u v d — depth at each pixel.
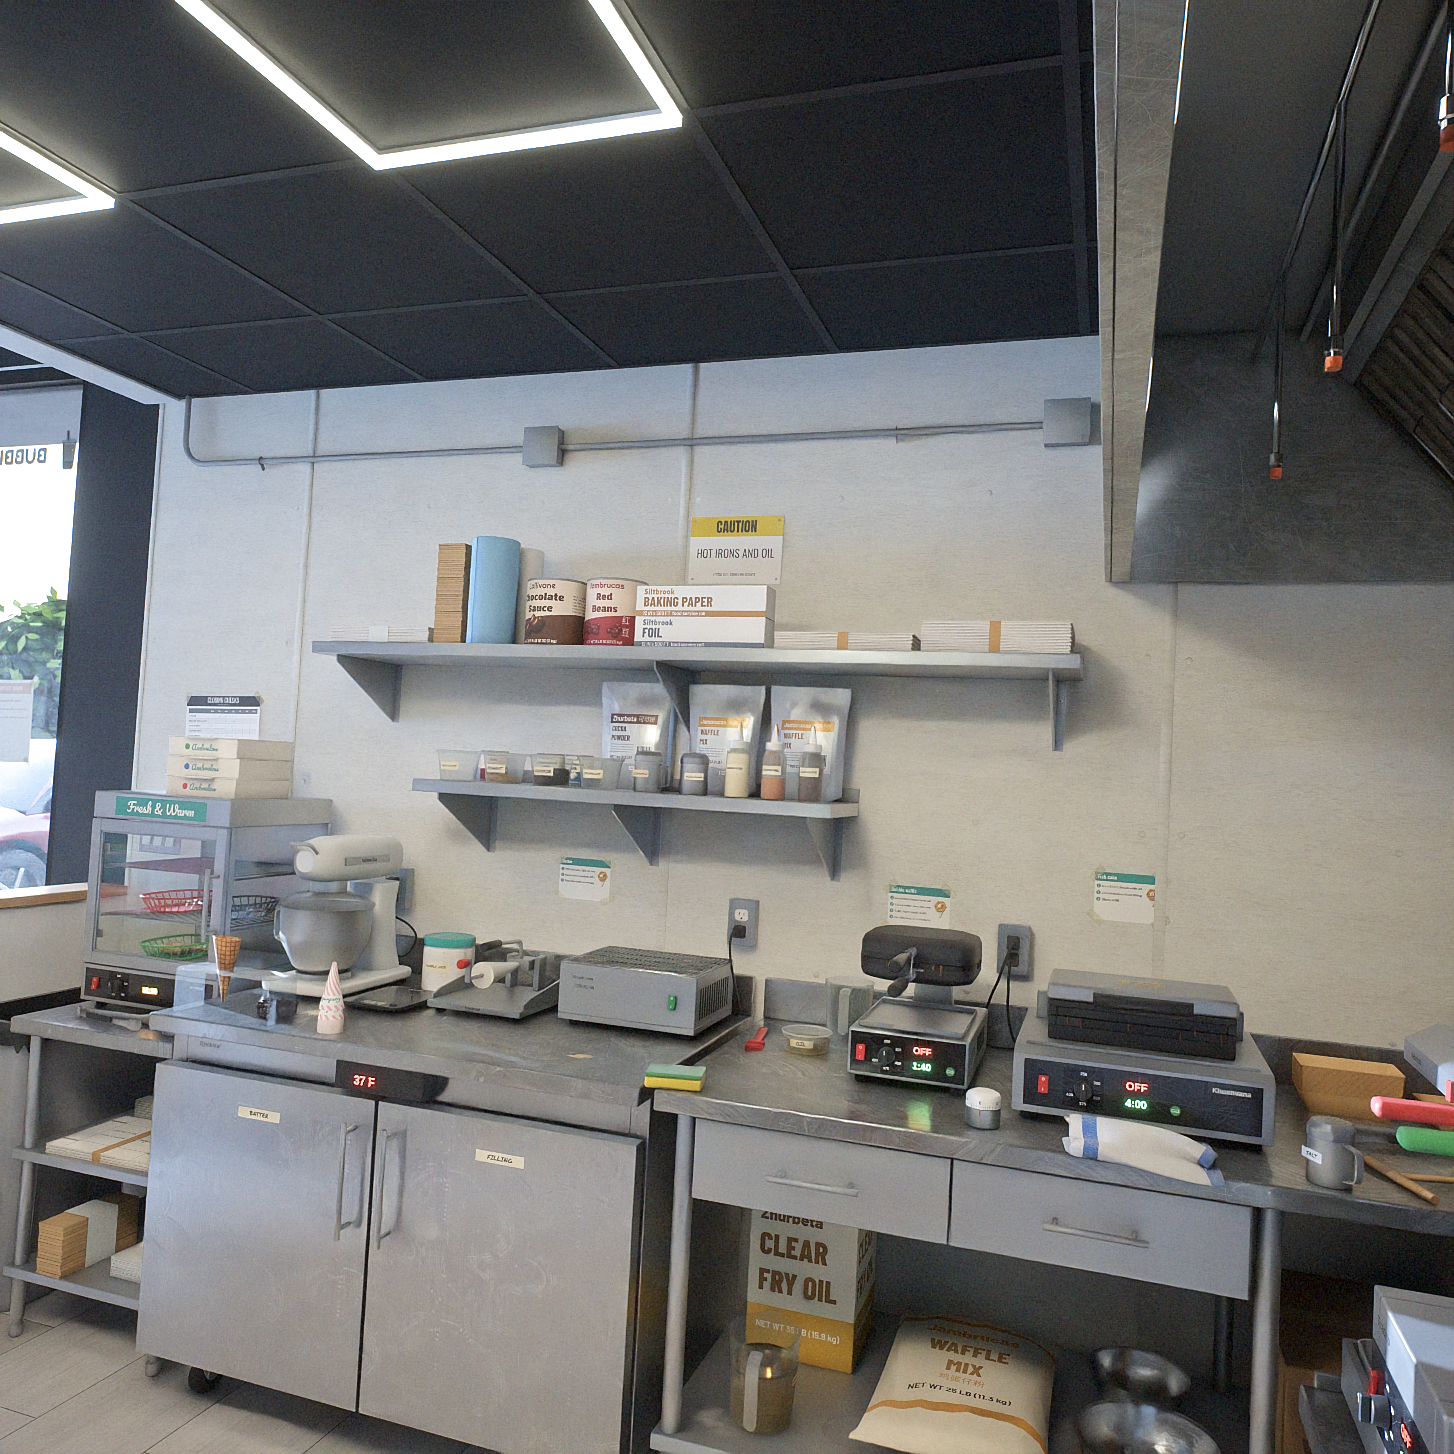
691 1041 2.550
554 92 1.839
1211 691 2.576
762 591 2.645
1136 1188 1.890
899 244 2.300
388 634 3.019
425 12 1.658
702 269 2.463
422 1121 2.338
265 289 2.699
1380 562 2.452
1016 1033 2.635
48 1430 2.465
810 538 2.902
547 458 3.110
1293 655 2.526
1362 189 1.898
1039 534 2.718
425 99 1.878
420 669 3.256
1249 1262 1.830
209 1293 2.486
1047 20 1.604
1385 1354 1.308
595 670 3.077
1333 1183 1.804
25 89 1.912
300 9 1.666
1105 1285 2.581
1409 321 2.104
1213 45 1.591
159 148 2.080
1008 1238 1.950
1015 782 2.705
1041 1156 1.923
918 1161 2.006
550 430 3.112
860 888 2.811
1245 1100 1.961
